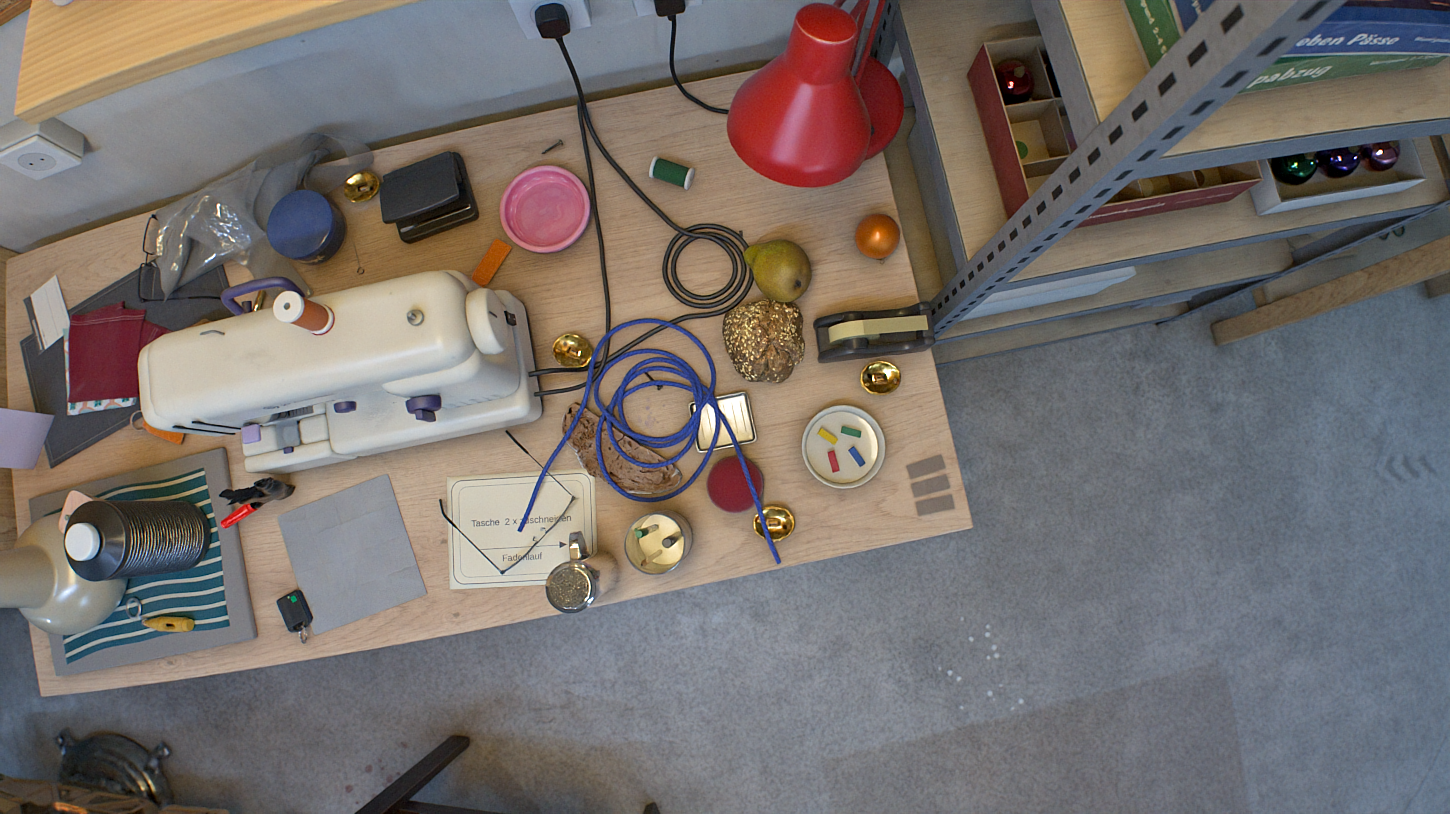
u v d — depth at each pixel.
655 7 0.845
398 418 0.902
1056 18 0.588
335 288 1.010
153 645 0.936
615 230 1.019
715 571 0.962
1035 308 1.301
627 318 1.003
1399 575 1.696
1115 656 1.679
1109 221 0.930
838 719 1.665
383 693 1.672
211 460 0.968
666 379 0.993
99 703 1.663
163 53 0.413
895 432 0.983
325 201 0.976
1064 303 1.302
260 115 0.960
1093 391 1.755
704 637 1.688
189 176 1.054
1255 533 1.712
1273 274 1.317
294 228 0.971
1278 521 1.715
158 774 1.615
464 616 0.955
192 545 0.915
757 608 1.696
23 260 1.019
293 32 0.430
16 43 0.668
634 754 1.656
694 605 1.697
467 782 1.647
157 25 0.415
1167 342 1.770
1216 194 0.894
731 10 0.981
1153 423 1.746
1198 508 1.720
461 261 1.014
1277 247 1.315
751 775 1.650
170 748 1.651
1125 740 1.655
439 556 0.965
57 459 0.977
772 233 1.017
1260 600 1.692
